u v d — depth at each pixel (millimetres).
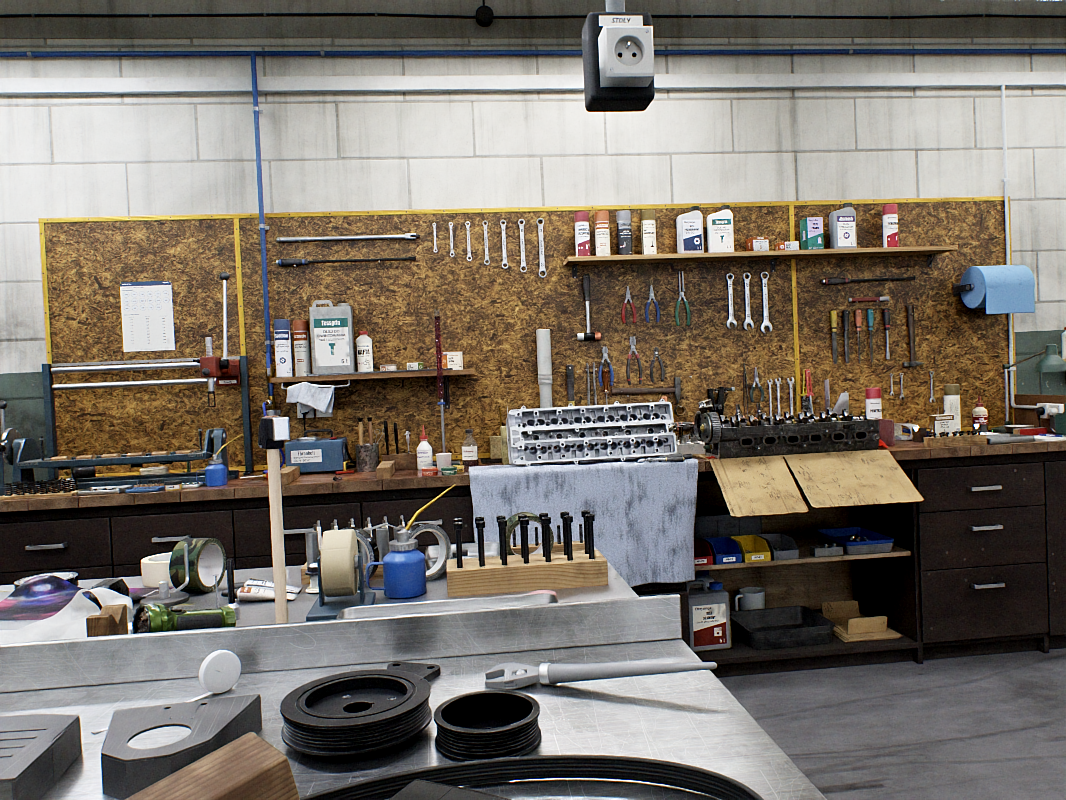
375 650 1107
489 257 3735
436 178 3724
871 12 3922
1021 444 3360
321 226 3653
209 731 811
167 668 1079
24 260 3544
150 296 3581
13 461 3186
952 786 2405
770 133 3884
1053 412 3662
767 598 3880
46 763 786
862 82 3884
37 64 3536
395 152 3702
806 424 3238
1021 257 4030
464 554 1754
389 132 3697
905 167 3958
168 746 780
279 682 1051
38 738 812
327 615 1343
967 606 3384
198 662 1083
